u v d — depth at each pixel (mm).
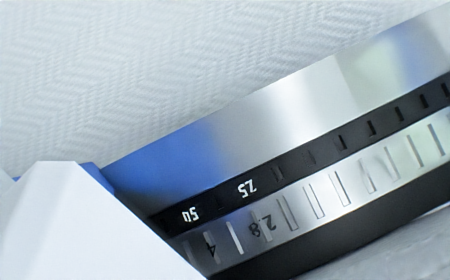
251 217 114
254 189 114
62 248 62
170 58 168
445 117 117
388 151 114
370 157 113
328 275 106
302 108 114
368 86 115
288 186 113
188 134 116
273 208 113
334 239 113
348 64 115
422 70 118
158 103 169
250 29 165
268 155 114
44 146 174
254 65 166
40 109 174
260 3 164
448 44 121
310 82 114
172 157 117
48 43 172
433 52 120
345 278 103
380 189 113
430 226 105
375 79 116
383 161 113
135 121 171
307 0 163
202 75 167
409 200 113
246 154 114
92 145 172
